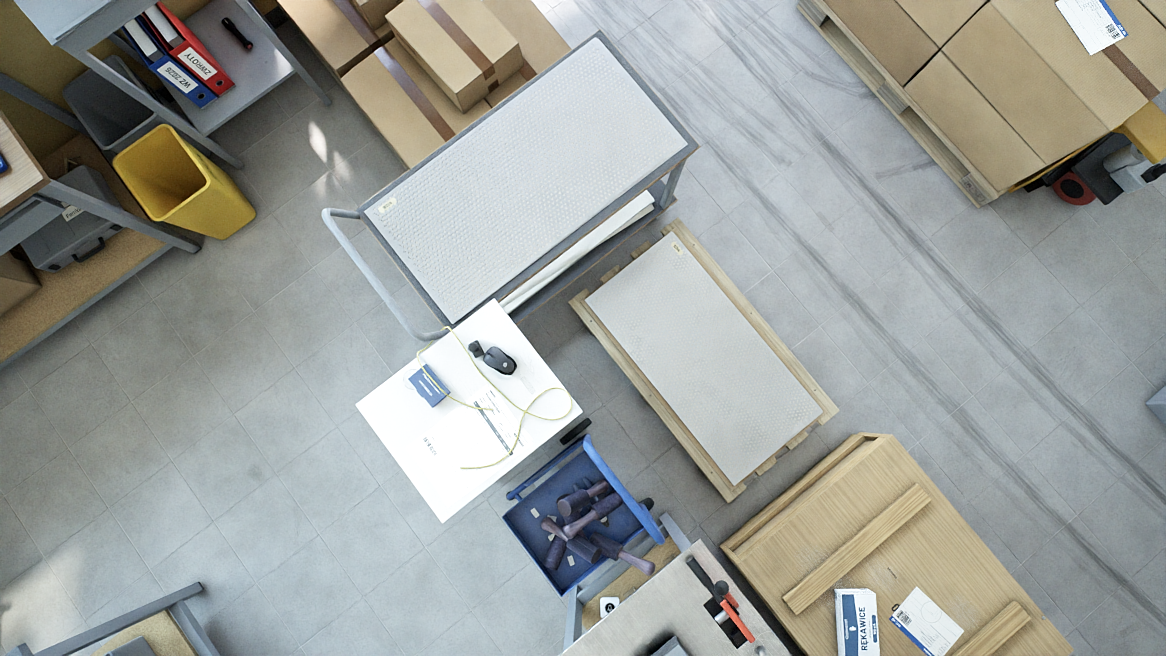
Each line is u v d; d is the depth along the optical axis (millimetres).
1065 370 2747
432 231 2067
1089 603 2621
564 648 1983
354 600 2628
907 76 2697
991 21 2214
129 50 2544
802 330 2772
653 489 2684
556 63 2148
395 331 2775
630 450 2706
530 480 2429
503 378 1889
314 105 2912
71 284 2601
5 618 2621
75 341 2771
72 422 2725
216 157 2881
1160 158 2392
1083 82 2132
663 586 1868
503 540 2658
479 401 1879
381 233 2064
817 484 2486
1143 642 2601
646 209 2627
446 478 1850
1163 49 2147
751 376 2624
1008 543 2653
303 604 2626
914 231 2829
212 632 2612
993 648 2215
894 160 2873
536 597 2628
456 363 1895
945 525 2289
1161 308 2782
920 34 2498
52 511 2677
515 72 2503
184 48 2288
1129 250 2816
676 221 2724
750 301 2790
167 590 2634
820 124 2896
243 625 2616
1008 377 2744
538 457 2704
